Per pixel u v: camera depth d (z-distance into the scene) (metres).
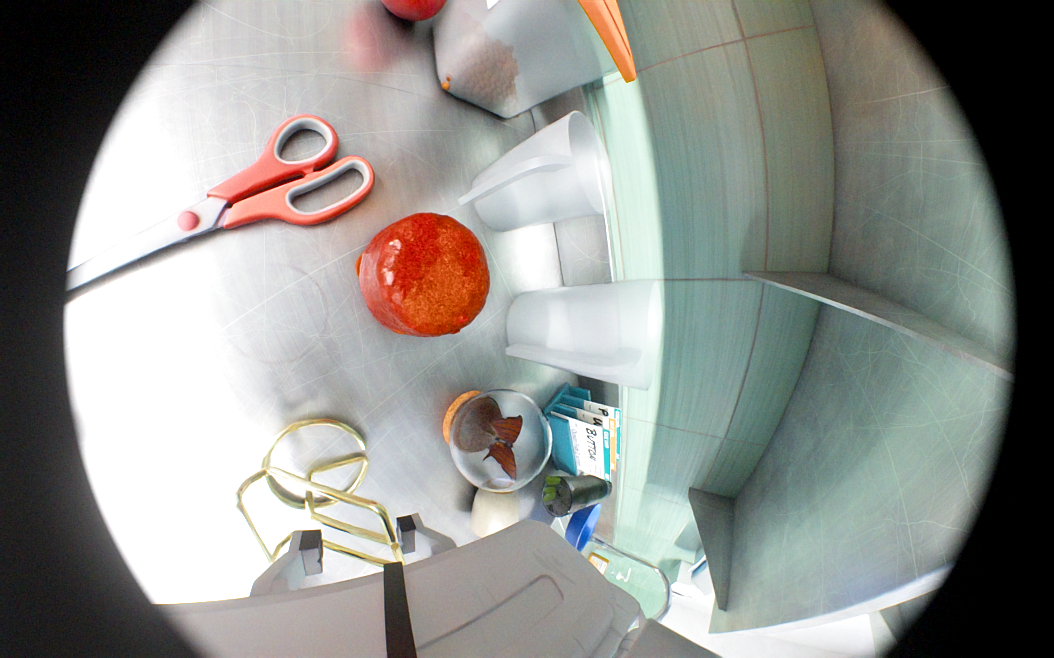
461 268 0.142
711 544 0.276
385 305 0.116
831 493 0.103
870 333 0.096
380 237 0.116
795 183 0.148
